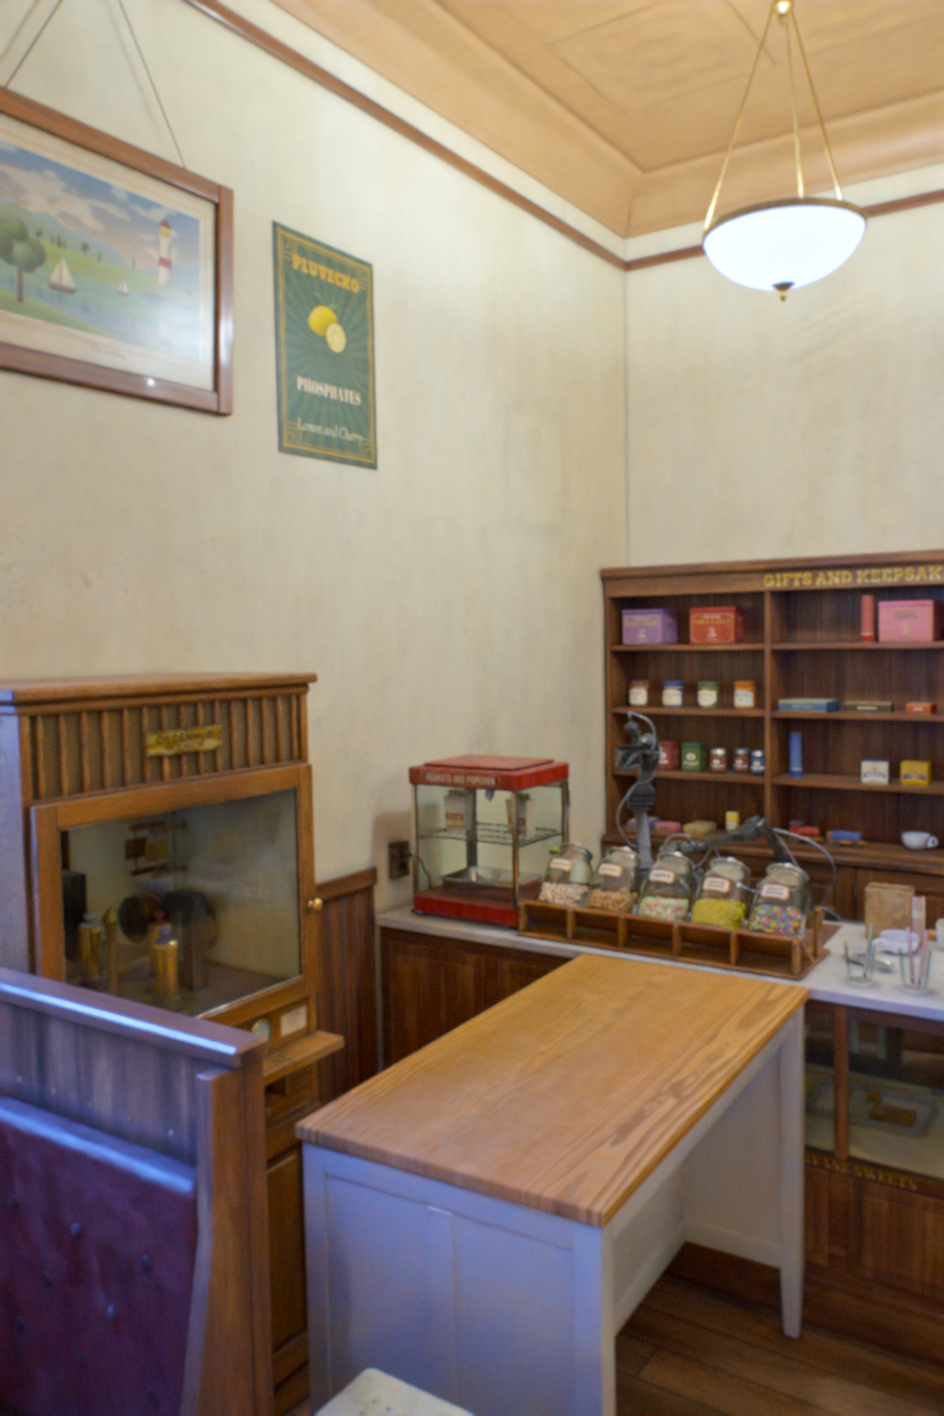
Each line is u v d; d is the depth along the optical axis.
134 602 2.739
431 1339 1.897
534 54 3.776
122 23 2.679
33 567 2.500
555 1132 1.966
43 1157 1.666
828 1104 3.057
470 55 3.695
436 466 3.812
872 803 4.511
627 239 5.004
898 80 4.001
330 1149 1.994
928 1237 2.637
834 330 4.514
